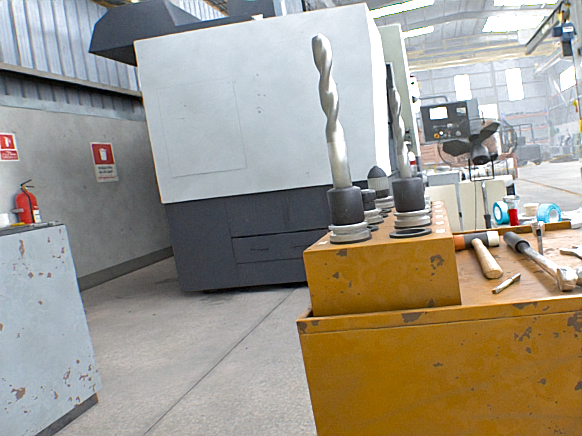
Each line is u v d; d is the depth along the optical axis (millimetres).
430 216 872
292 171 3549
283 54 3468
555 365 622
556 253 947
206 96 3553
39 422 1702
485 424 640
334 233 709
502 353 627
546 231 1199
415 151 5678
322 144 3507
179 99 3577
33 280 1786
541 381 626
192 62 3542
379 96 3812
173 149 3621
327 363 653
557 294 690
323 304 677
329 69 692
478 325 627
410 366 642
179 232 3721
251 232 3661
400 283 662
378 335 642
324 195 3574
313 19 3421
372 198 878
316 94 3474
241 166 3581
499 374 631
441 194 4382
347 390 654
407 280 661
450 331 631
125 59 4047
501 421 637
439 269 655
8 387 1602
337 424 661
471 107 6040
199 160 3609
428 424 648
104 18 3659
